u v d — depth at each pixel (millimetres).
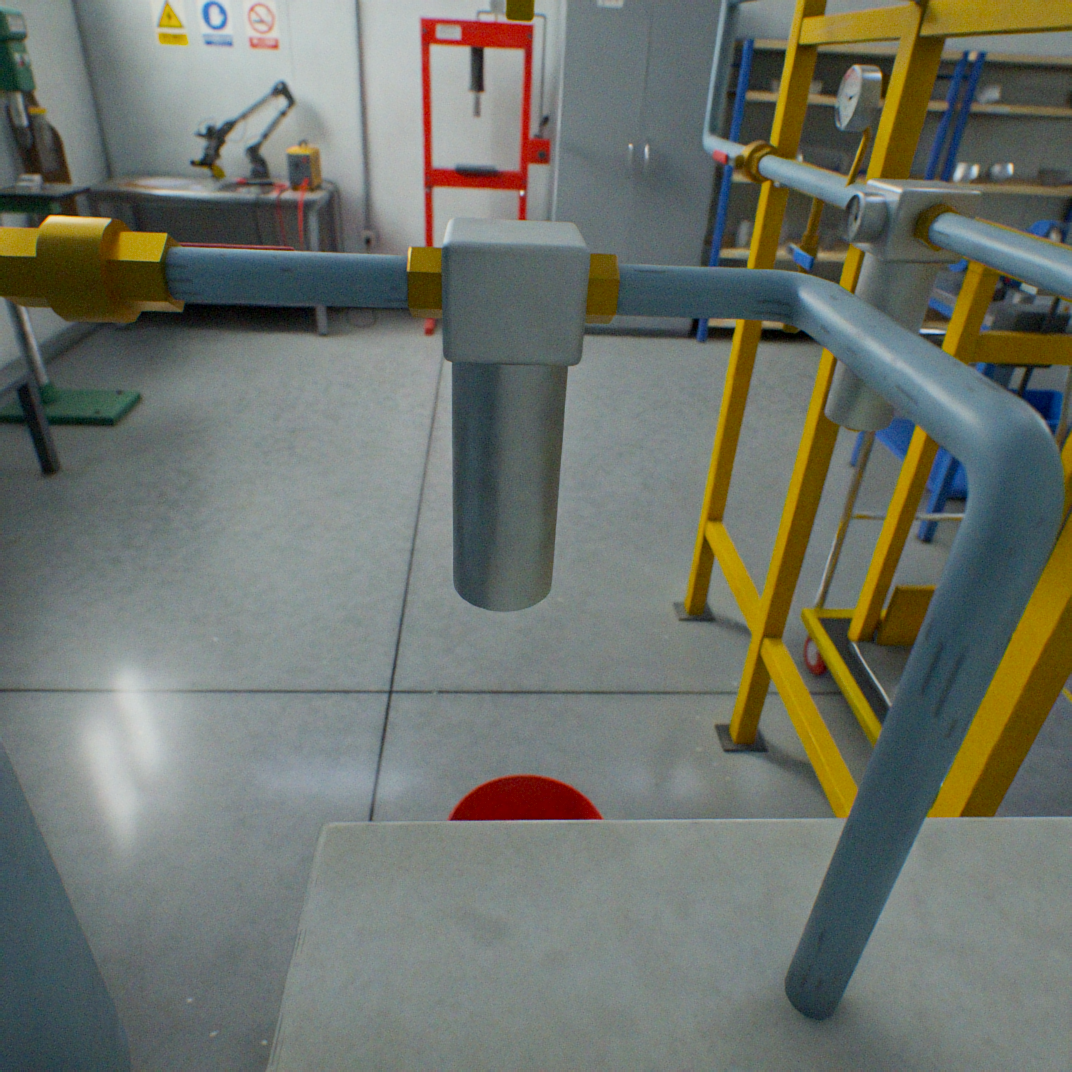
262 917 1495
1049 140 4801
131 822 1664
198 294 496
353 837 588
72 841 1618
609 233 4532
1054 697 919
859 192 851
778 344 4889
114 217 4727
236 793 1742
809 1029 484
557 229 508
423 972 503
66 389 3602
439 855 578
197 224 4832
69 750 1826
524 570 589
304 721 1939
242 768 1803
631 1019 484
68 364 4008
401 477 3096
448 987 496
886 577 1872
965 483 2780
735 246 4691
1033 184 4645
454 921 534
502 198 4833
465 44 4087
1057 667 894
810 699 1587
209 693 2008
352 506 2878
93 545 2575
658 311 516
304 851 1623
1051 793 1564
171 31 4308
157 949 1433
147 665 2088
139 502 2831
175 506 2819
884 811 394
